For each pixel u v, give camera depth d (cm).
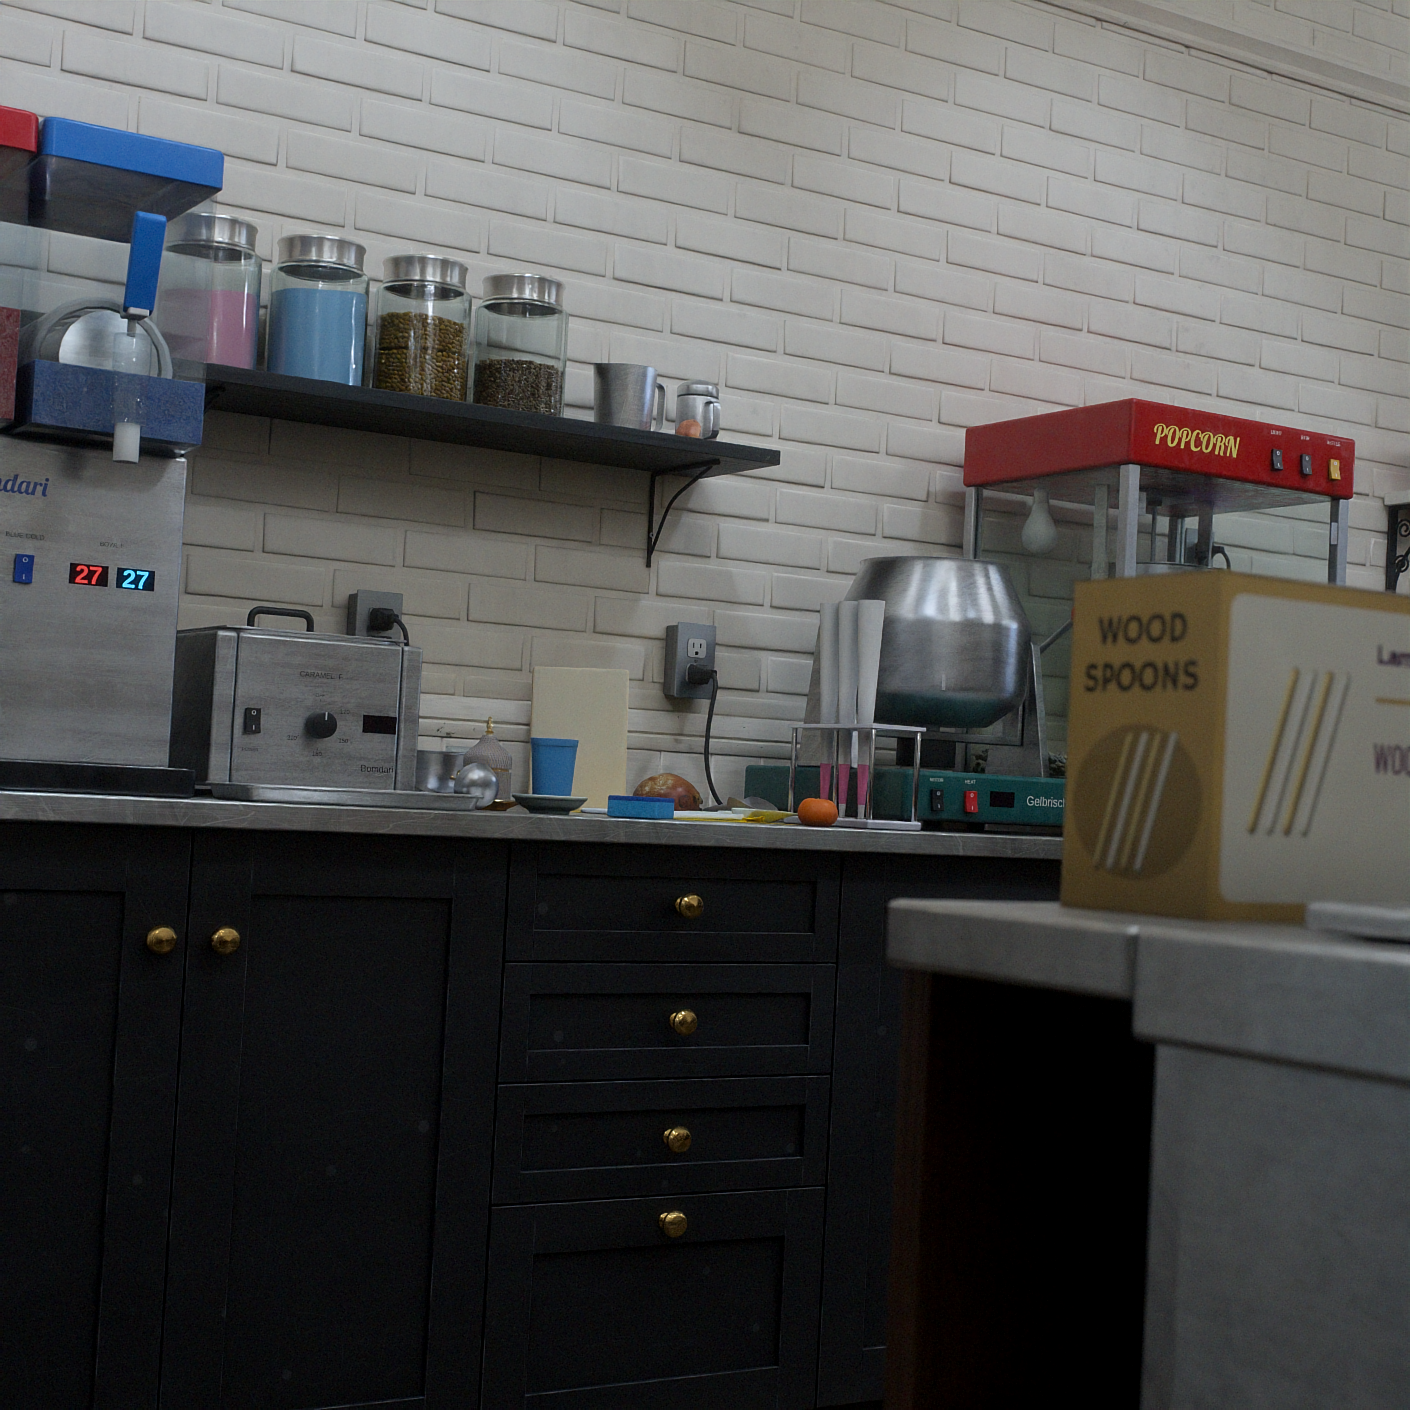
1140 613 97.3
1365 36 426.0
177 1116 242.3
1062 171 384.9
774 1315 284.9
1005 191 377.6
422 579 319.2
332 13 312.4
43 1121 235.3
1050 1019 102.6
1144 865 96.0
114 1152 238.5
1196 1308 83.8
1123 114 392.9
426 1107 259.0
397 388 300.8
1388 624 98.7
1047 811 318.5
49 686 250.3
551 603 330.1
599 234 335.6
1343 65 418.4
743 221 349.6
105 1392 237.8
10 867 232.9
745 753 348.0
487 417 300.1
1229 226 406.0
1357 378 423.9
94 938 238.3
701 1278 279.1
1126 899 96.8
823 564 357.3
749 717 349.5
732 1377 280.5
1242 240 407.8
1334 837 96.7
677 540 342.1
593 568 334.1
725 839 275.8
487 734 284.9
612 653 335.9
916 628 318.4
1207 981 82.8
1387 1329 76.2
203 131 302.1
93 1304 238.0
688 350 343.4
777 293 352.3
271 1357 248.6
